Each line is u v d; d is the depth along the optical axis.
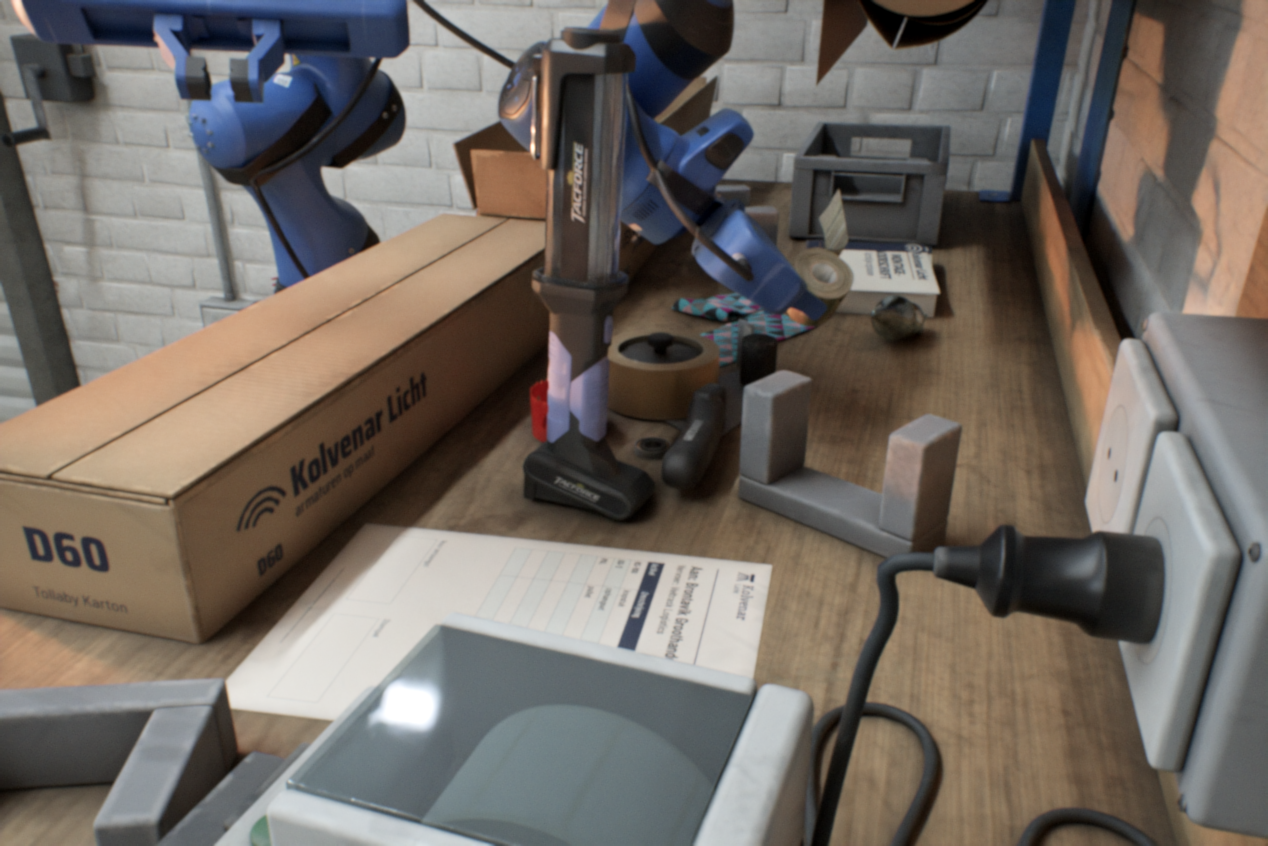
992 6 1.803
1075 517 0.830
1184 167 0.969
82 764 0.563
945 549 0.377
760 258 0.884
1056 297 1.177
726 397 1.030
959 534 0.805
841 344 1.168
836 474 0.891
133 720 0.553
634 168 0.893
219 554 0.678
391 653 0.668
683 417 0.983
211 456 0.674
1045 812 0.548
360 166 2.188
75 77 2.199
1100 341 0.896
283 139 1.207
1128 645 0.389
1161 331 0.449
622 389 0.979
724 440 0.948
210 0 0.614
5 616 0.706
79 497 0.650
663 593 0.729
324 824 0.351
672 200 0.854
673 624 0.697
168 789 0.500
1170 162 1.024
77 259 2.442
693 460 0.829
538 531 0.803
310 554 0.773
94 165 2.328
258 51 0.614
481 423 0.976
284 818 0.356
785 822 0.382
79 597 0.687
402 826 0.349
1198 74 0.969
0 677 0.650
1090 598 0.355
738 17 1.902
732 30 0.918
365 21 0.632
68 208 2.390
